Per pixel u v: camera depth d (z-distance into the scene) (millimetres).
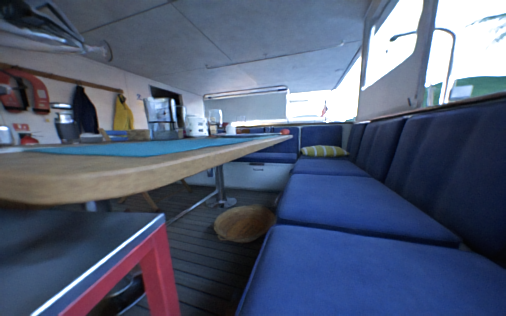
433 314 197
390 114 928
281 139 762
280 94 2015
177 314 230
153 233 186
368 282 242
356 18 1516
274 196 1531
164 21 1489
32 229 177
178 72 2709
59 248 145
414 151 623
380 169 856
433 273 256
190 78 3011
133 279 666
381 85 1108
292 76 3047
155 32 1644
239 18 1476
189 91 3909
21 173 109
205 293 614
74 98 1982
